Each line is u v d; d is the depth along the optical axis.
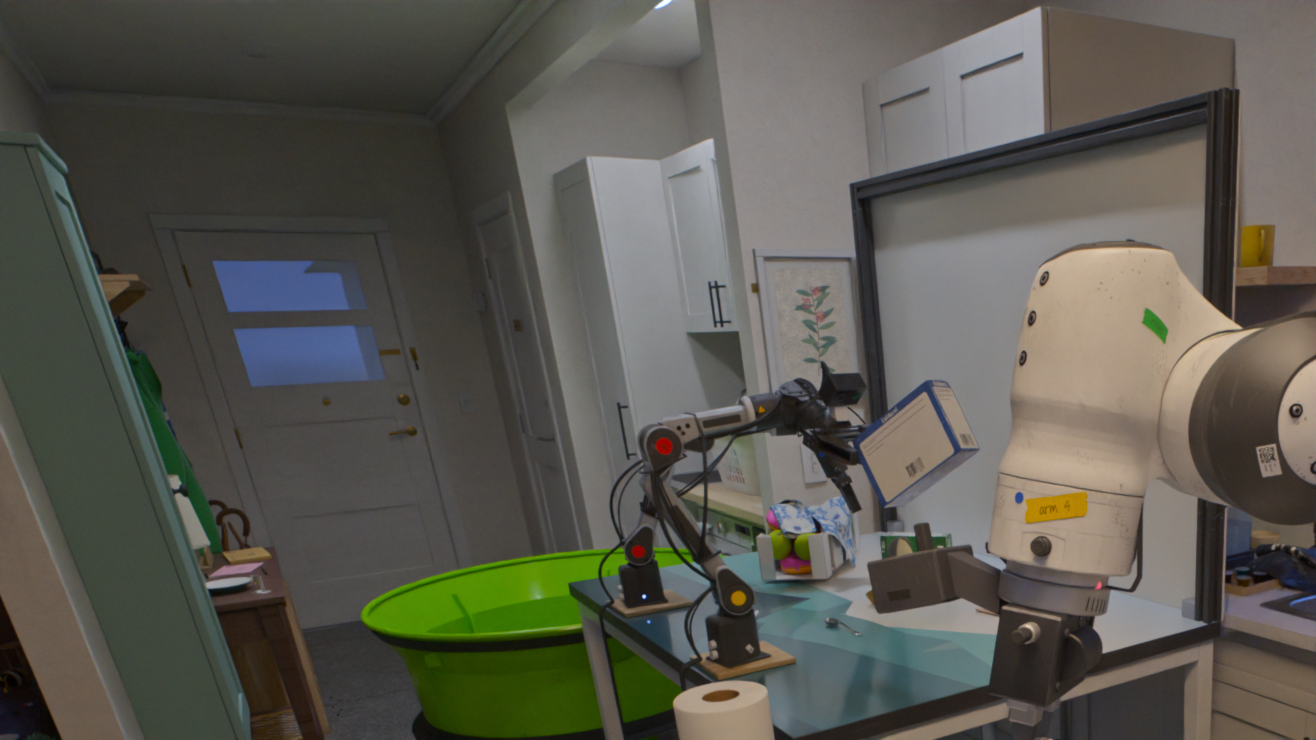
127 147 4.817
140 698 2.481
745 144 2.715
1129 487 0.573
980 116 2.456
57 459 2.276
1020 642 0.558
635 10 3.096
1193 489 0.591
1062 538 0.568
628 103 4.575
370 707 4.542
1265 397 0.491
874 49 2.843
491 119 4.549
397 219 5.496
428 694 3.212
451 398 5.876
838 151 2.864
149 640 2.460
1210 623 2.075
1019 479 0.571
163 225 4.953
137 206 4.893
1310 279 2.438
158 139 4.871
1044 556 0.572
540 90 4.072
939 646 1.988
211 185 5.025
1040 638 0.582
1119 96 2.368
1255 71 2.493
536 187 4.459
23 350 2.197
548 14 3.575
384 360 5.642
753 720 1.092
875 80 2.760
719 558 1.830
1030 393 0.559
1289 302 2.582
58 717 2.218
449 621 3.682
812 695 1.750
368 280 5.500
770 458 2.999
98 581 2.375
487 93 4.493
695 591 2.469
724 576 1.824
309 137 5.190
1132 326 0.542
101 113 4.735
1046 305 0.548
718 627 1.855
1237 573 2.400
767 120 2.730
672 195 4.215
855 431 1.781
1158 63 2.405
